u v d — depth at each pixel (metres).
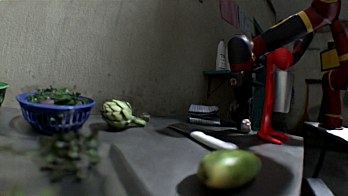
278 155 0.239
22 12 0.278
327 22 0.224
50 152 0.109
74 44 0.434
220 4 0.724
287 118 2.093
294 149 0.255
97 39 0.488
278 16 2.498
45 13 0.343
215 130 0.475
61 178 0.118
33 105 0.177
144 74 0.622
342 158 0.767
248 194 0.132
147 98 0.636
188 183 0.170
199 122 0.556
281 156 0.231
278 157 0.229
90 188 0.122
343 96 1.103
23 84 0.316
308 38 0.477
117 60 0.545
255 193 0.131
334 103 0.431
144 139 0.333
